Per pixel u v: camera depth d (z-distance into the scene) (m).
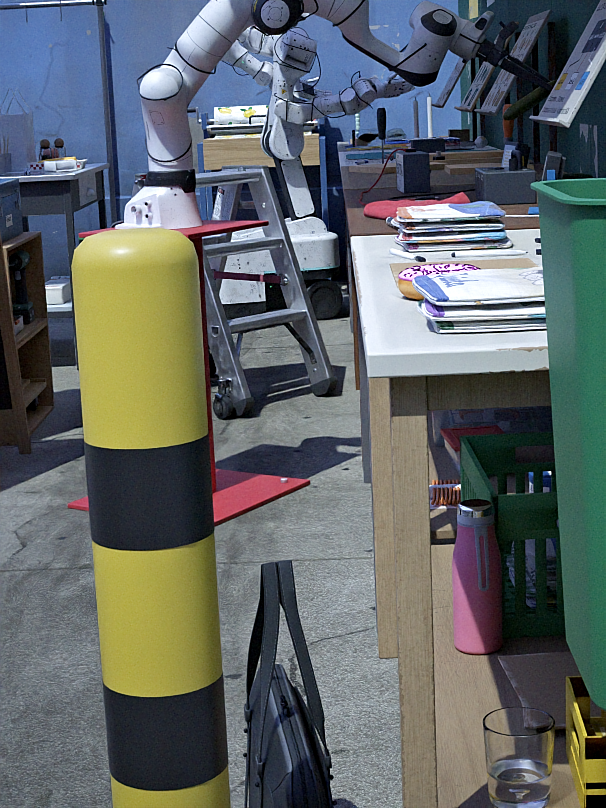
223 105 7.946
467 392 1.495
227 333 4.797
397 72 3.713
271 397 5.126
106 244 1.262
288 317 5.005
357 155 5.808
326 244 6.720
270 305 6.837
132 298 1.257
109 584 1.322
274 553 3.387
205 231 3.591
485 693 2.048
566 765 1.819
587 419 1.225
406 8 7.829
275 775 1.720
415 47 3.668
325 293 6.770
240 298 6.656
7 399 4.379
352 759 2.323
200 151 7.538
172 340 1.275
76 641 2.887
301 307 5.082
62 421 4.891
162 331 1.269
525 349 1.457
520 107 3.703
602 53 2.995
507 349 1.458
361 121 7.951
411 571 1.527
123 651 1.328
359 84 6.601
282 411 4.893
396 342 1.518
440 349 1.466
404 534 1.520
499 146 6.175
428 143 5.152
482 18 3.684
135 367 1.269
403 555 1.524
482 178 3.184
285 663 2.730
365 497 3.818
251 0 3.621
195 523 1.315
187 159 3.697
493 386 1.493
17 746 2.422
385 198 3.509
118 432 1.283
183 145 3.680
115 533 1.305
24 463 4.341
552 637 2.243
